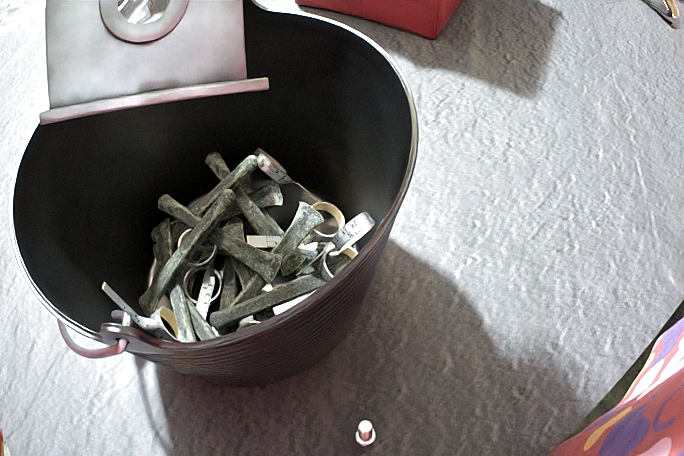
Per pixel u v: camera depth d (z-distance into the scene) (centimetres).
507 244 55.1
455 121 65.6
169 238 51.5
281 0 83.9
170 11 22.3
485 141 63.6
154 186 53.2
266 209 58.1
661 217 56.4
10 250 56.6
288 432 44.7
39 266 32.3
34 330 50.3
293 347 35.2
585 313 50.1
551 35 77.2
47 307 27.8
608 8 83.8
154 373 47.9
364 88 43.3
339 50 43.6
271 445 44.0
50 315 51.4
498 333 49.5
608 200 58.1
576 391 45.4
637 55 75.2
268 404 46.2
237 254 48.9
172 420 45.2
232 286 51.3
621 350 47.4
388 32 77.1
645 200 58.0
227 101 51.8
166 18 22.3
